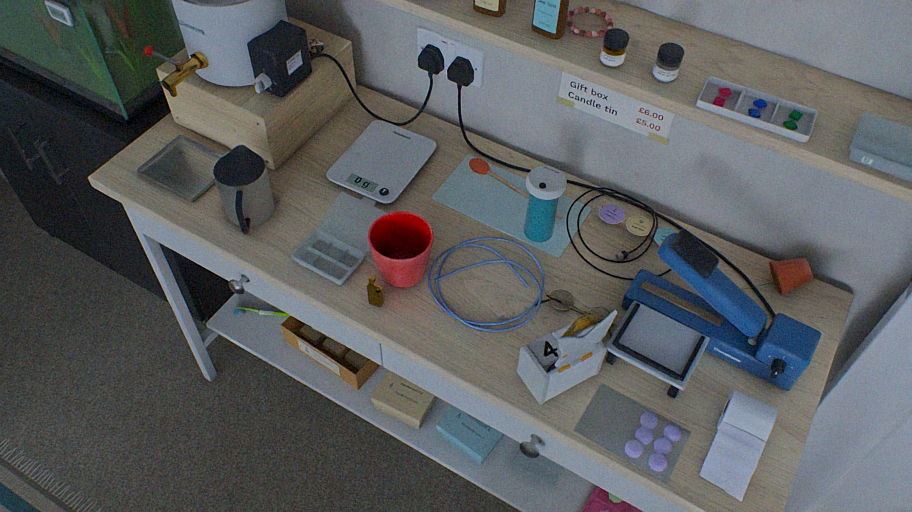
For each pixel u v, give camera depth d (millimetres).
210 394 2034
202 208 1410
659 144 1350
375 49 1570
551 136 1475
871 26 1027
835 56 1080
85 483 1876
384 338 1247
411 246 1338
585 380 1205
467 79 1444
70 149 1752
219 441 1952
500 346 1240
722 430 1115
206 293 2056
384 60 1578
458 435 1723
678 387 1153
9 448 1927
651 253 1369
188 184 1444
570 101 1386
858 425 1346
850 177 986
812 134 1014
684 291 1264
